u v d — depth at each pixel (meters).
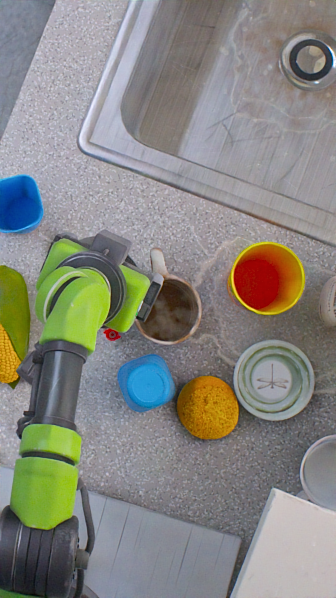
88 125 1.255
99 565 1.187
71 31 1.274
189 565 1.174
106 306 0.836
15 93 2.210
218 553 1.171
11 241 1.257
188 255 1.227
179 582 1.173
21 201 1.257
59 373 0.793
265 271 1.211
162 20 1.324
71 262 0.895
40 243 1.252
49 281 0.825
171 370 1.216
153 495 1.204
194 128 1.412
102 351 1.229
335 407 1.187
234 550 1.169
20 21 2.225
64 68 1.270
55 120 1.265
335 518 0.711
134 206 1.242
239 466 1.194
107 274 0.887
